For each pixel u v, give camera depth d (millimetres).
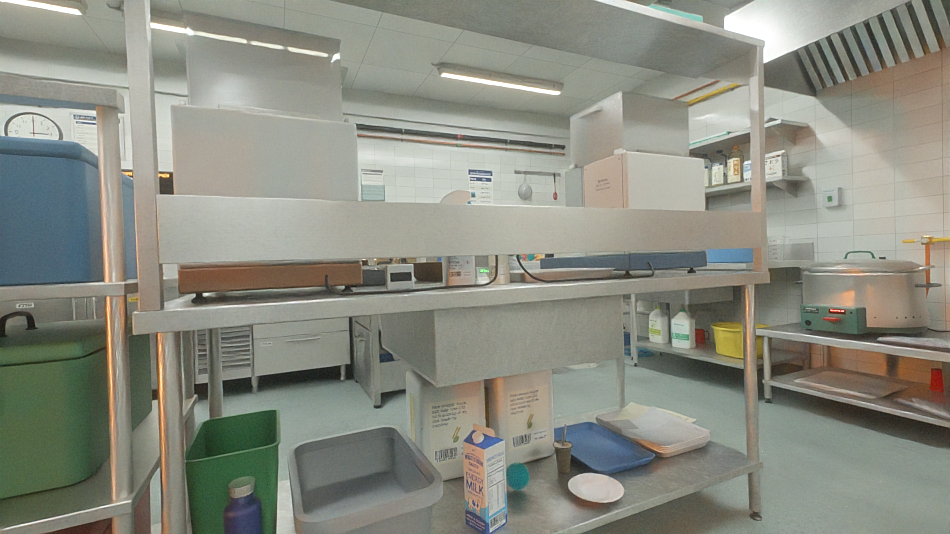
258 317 815
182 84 3543
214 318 786
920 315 2220
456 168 4610
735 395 2791
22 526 688
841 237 2853
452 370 1077
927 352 1970
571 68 3886
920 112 2502
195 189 876
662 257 1425
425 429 1384
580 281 1215
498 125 4770
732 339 2949
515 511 1235
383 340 1581
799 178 2960
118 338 749
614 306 1299
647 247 1235
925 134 2486
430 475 1174
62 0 2654
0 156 767
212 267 892
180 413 797
